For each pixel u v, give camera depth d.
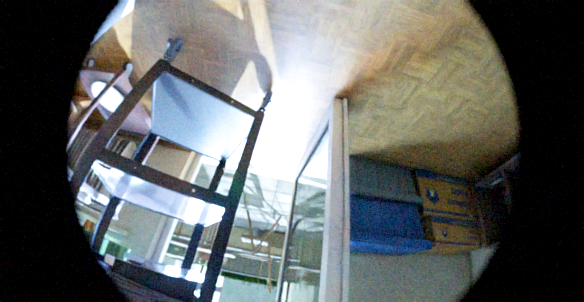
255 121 1.001
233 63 0.993
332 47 0.858
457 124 1.102
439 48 0.772
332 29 0.793
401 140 1.300
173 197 0.766
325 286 0.582
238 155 1.770
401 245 1.153
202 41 0.907
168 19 0.823
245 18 0.798
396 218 1.276
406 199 1.346
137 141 1.692
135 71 1.101
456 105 0.994
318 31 0.808
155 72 0.798
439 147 1.298
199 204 0.785
